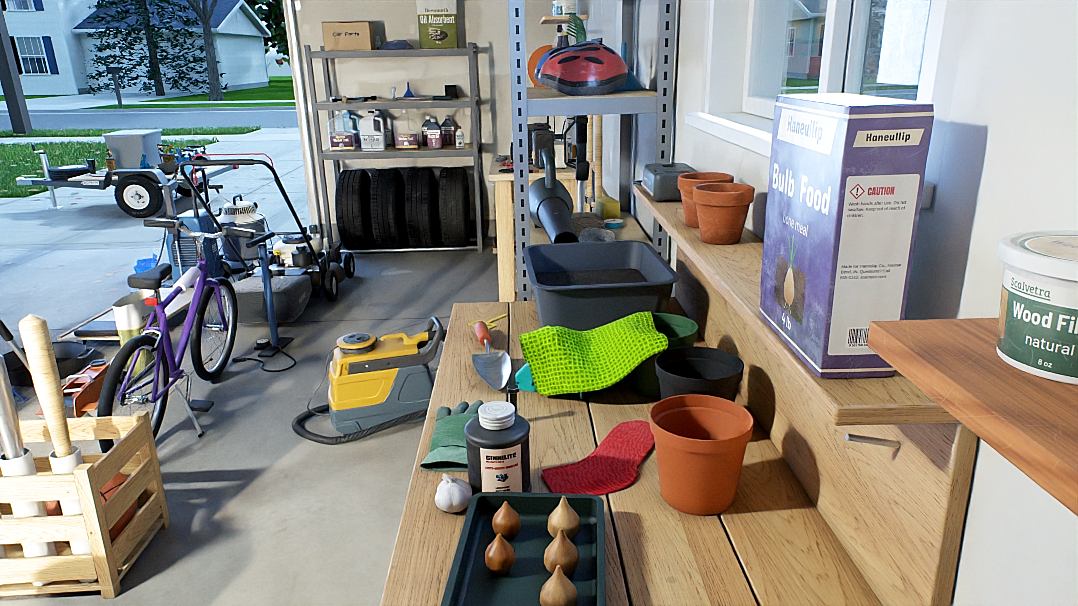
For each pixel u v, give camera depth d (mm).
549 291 1471
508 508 935
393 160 6218
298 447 3036
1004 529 650
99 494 2151
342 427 3084
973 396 406
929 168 745
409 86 6038
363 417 3110
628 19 2454
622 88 2131
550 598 799
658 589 858
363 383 3069
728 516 988
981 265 667
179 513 2621
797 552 916
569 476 1076
